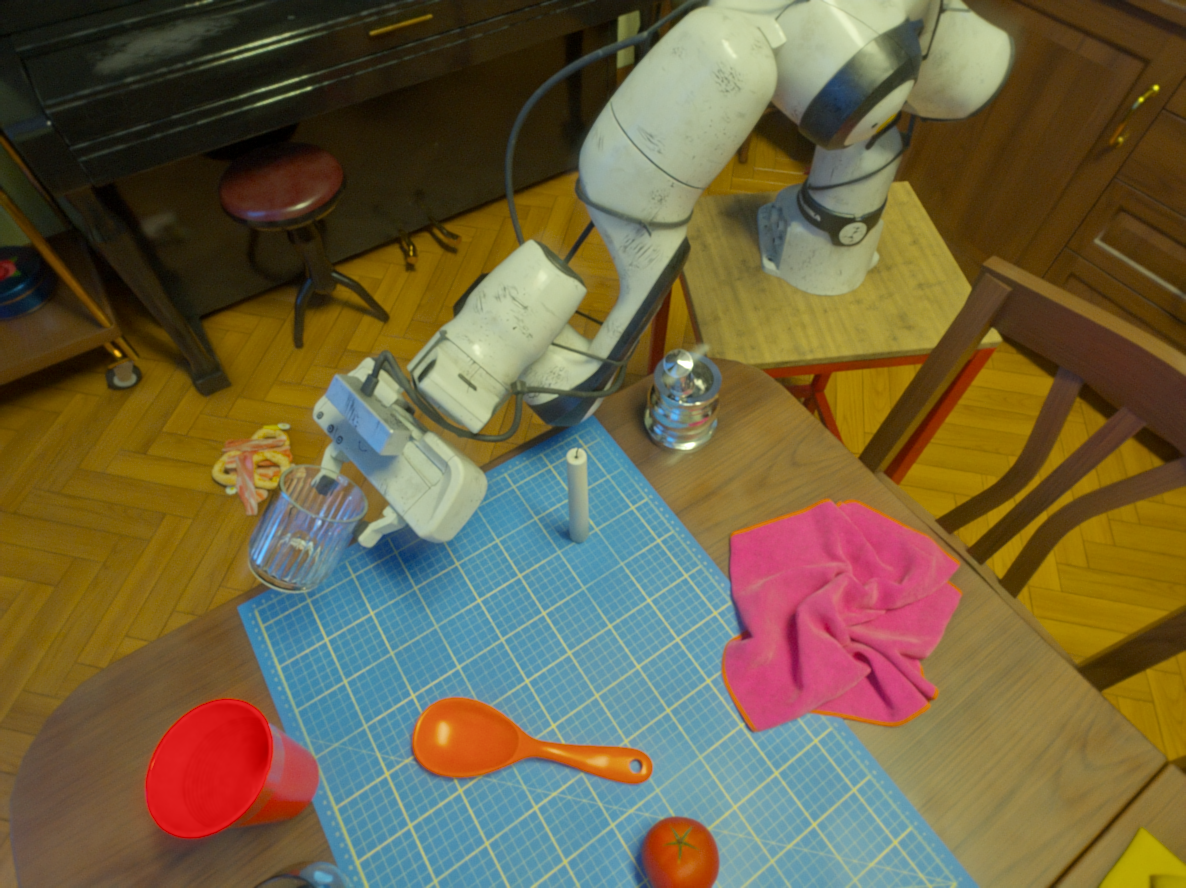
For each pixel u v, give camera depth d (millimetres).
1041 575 1564
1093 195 1547
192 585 1539
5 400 1824
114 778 647
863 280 1093
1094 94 1456
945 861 611
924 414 928
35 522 1625
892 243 1143
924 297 1073
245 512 1642
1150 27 1326
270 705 684
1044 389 1864
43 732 669
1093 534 1622
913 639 704
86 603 1515
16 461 1719
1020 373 1897
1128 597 1536
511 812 630
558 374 724
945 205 1870
